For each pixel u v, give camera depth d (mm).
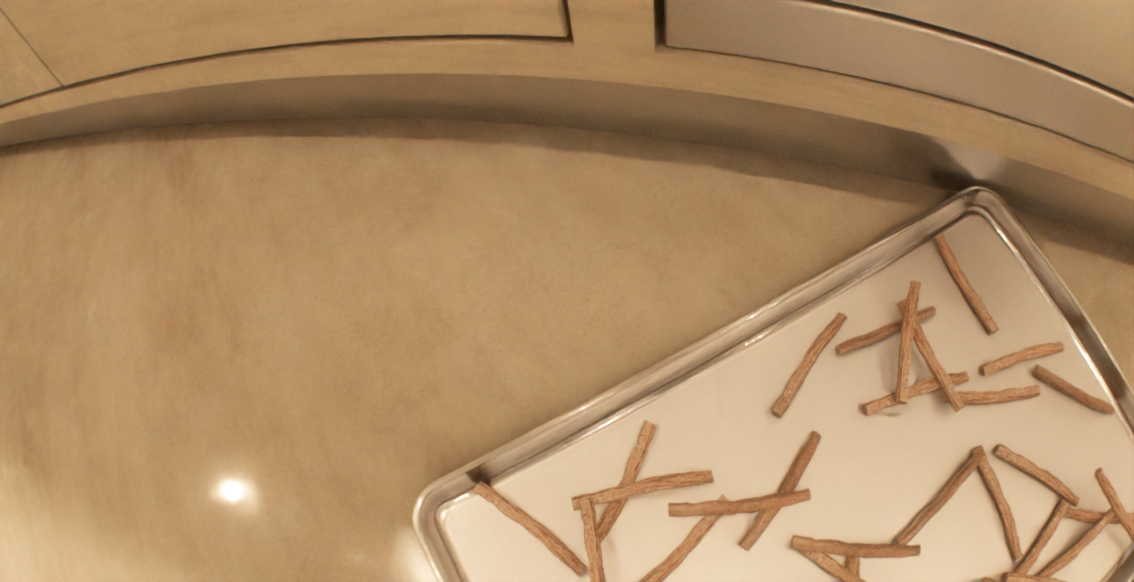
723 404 402
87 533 392
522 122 503
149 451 418
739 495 379
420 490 395
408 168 498
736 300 430
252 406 427
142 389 441
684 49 354
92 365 456
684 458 391
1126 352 387
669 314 430
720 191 465
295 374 434
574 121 491
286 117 541
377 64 401
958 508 360
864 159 451
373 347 437
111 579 376
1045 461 364
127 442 423
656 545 371
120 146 574
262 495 400
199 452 415
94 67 415
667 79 374
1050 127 313
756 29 324
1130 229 406
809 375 405
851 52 320
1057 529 344
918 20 286
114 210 530
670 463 390
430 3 344
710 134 472
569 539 376
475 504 389
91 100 466
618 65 371
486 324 437
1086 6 226
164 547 386
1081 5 227
